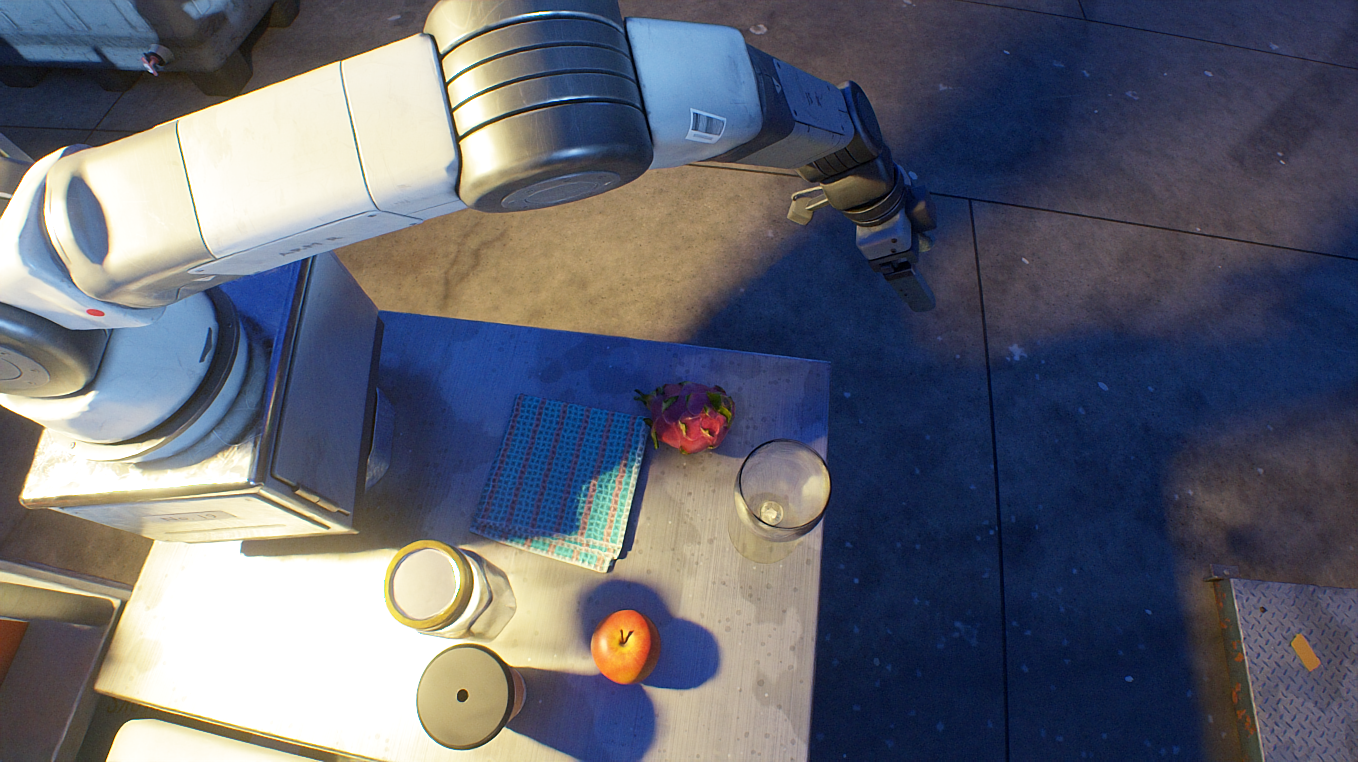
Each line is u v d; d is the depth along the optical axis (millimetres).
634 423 701
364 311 643
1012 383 1690
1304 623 1312
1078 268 1869
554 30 261
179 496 436
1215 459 1587
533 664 599
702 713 581
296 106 276
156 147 280
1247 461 1584
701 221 1930
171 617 609
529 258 1867
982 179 2027
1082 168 2063
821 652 1386
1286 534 1491
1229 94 2276
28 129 2177
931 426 1633
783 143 418
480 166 271
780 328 1763
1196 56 2380
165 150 280
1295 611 1325
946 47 2343
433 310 1786
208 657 592
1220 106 2241
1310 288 1850
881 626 1411
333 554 644
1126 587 1440
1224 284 1851
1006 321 1779
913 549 1490
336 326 580
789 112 395
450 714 480
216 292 471
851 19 2410
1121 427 1631
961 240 1909
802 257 1872
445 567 497
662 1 2452
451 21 262
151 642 597
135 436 410
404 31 2382
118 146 282
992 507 1535
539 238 1900
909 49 2330
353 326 616
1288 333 1771
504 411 720
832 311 1789
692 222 1928
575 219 1933
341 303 593
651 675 596
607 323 1767
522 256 1871
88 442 414
